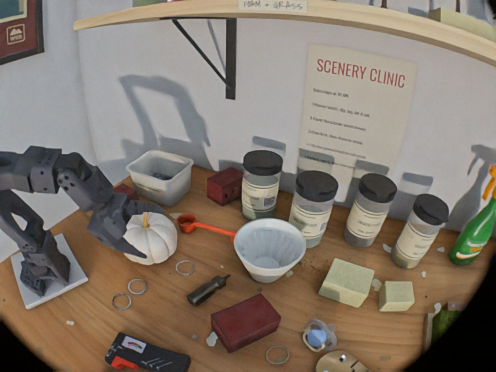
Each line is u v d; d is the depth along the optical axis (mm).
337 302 321
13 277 298
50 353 196
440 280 302
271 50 500
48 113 754
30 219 279
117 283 351
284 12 239
